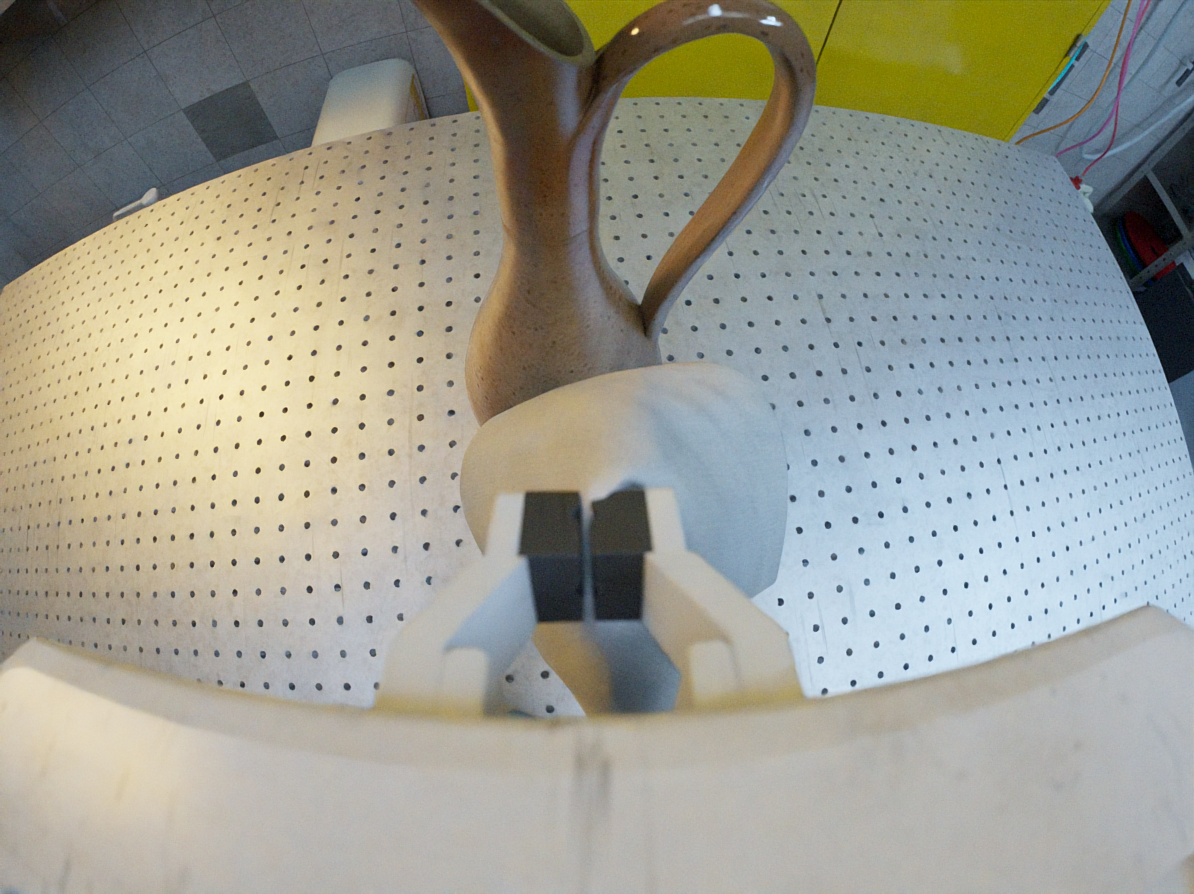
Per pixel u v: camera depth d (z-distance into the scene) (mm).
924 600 369
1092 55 754
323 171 466
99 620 325
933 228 478
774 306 434
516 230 180
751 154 169
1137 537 390
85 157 676
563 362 246
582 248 193
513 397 268
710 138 492
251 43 655
